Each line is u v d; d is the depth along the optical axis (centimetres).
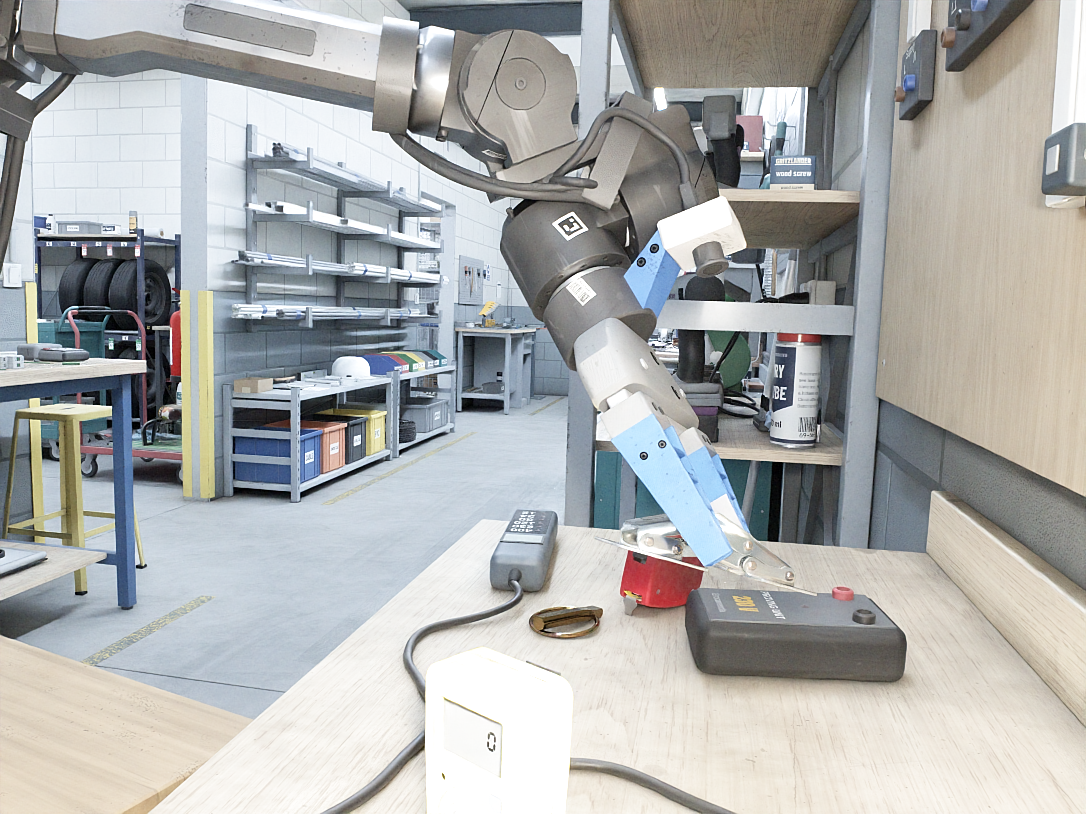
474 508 466.9
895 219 91.7
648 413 37.0
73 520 306.8
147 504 449.2
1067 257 46.1
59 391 257.7
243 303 483.9
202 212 443.1
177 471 498.5
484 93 42.5
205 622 286.4
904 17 91.1
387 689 48.2
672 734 44.1
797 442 123.6
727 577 71.3
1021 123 54.1
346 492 495.8
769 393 210.1
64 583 319.3
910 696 49.2
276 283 519.7
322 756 40.7
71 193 747.2
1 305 314.8
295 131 531.3
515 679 29.6
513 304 1113.7
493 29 700.4
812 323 116.5
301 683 48.6
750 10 144.9
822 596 56.1
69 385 261.8
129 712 53.4
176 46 40.7
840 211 125.9
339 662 51.7
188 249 446.8
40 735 50.0
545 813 29.4
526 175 44.6
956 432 65.4
